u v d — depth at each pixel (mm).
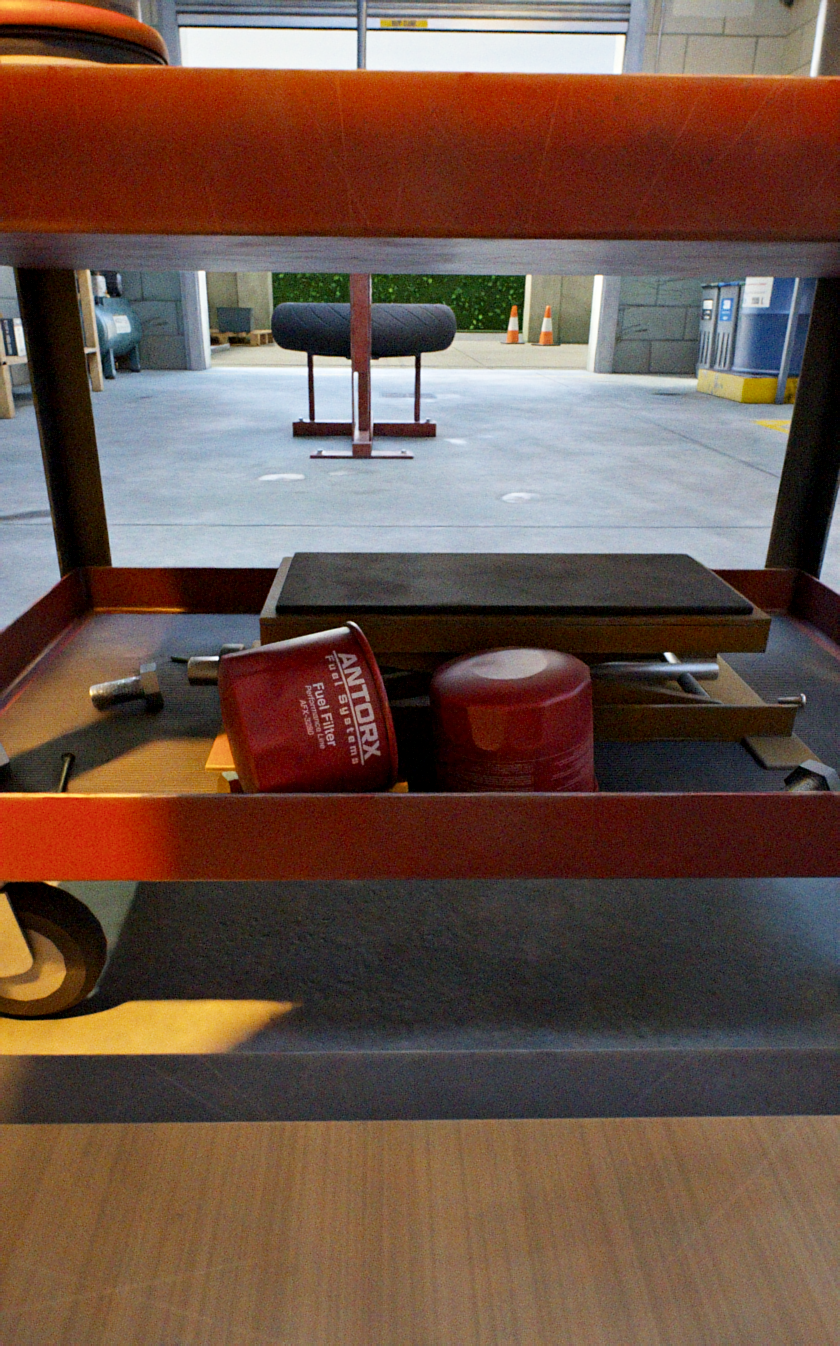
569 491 2193
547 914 662
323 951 621
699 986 592
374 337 2693
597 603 573
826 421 800
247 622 821
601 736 598
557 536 1760
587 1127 197
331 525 1830
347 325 2677
